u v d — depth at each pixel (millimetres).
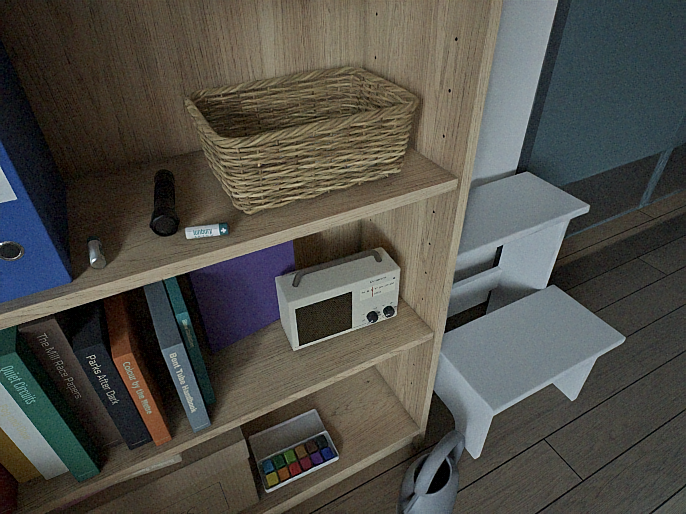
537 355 987
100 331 549
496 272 1262
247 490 859
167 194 563
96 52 587
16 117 463
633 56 1326
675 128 1668
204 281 708
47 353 528
